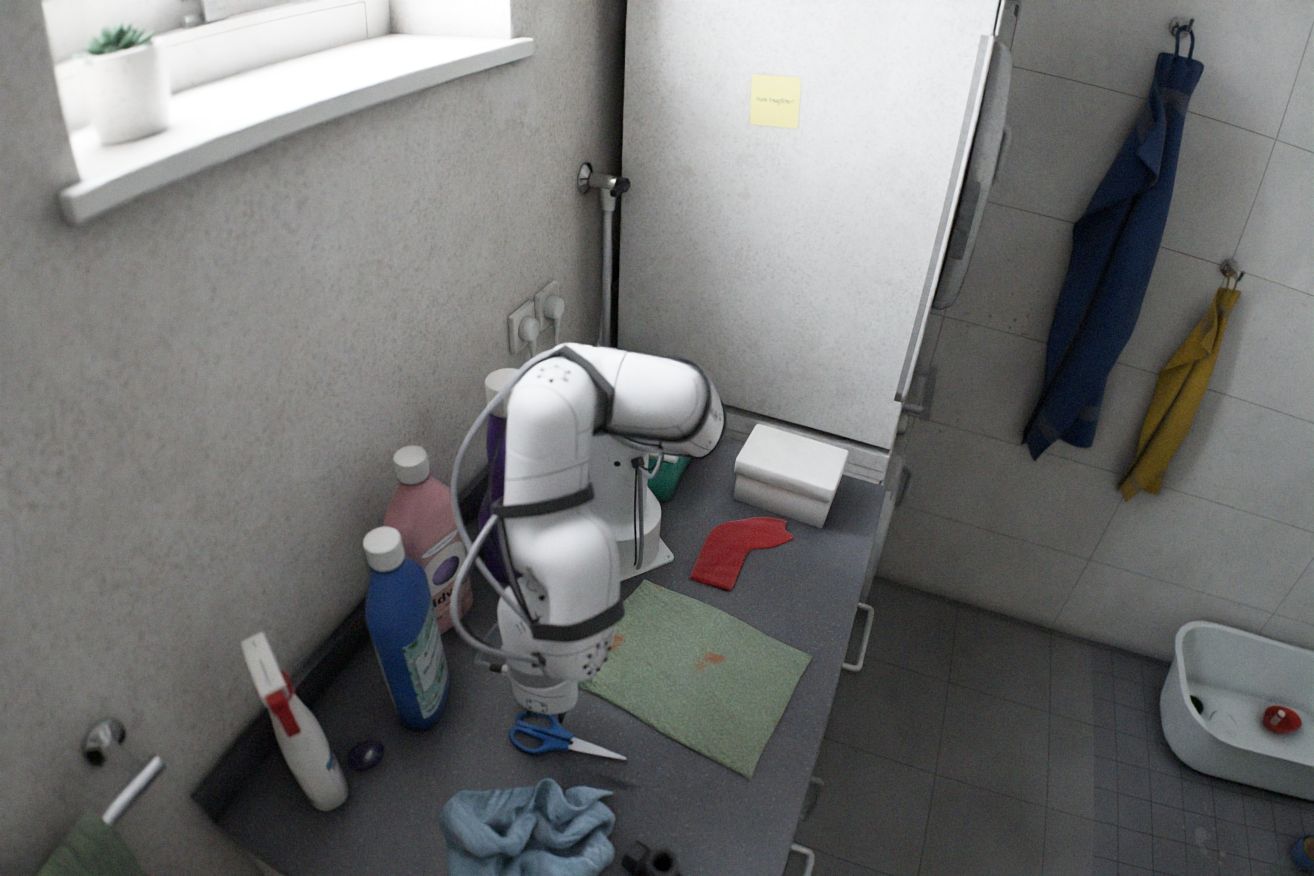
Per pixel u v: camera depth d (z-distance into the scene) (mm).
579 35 1062
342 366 791
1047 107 1425
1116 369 1662
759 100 1084
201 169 529
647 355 742
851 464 1382
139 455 566
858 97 1027
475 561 658
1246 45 1183
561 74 1049
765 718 879
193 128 552
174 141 521
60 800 531
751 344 1324
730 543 1115
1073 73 1366
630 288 1358
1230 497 1696
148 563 598
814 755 844
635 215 1272
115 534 557
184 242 556
